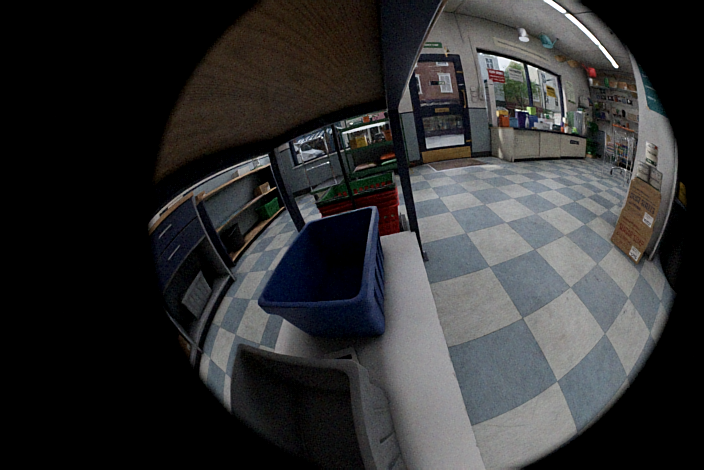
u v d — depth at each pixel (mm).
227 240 942
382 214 872
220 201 965
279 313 233
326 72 176
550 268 607
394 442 91
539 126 2389
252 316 510
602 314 291
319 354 293
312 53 106
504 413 183
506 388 260
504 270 681
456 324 512
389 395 212
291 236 1296
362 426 69
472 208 1237
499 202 1257
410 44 101
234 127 157
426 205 1401
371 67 212
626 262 383
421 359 290
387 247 685
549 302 469
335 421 127
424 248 922
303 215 1722
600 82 1500
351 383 122
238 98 91
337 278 548
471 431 110
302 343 314
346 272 572
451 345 444
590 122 2741
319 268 538
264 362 132
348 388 200
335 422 124
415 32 79
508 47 1820
